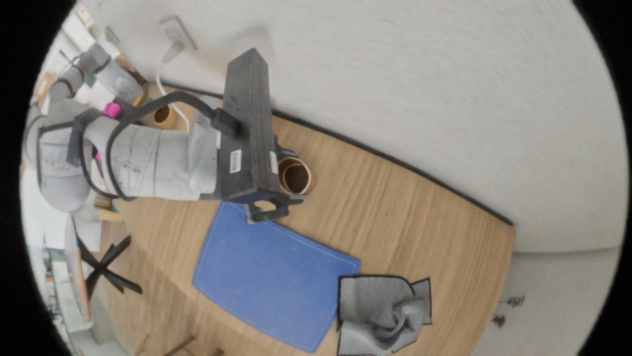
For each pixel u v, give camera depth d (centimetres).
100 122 6.0
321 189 32.0
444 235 29.6
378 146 33.7
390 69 16.7
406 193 31.7
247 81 10.5
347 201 31.5
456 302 25.9
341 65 19.1
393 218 30.7
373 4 10.3
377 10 10.7
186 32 18.1
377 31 12.9
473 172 24.8
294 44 18.2
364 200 31.5
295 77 24.5
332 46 16.8
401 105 21.1
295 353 24.3
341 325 23.7
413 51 13.2
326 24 14.1
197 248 29.2
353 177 32.5
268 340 24.9
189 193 14.3
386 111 23.6
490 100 12.4
